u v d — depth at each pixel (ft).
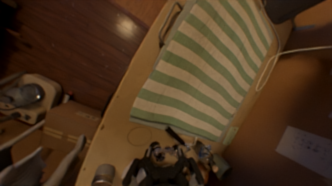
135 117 0.707
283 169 0.824
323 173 0.592
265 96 1.294
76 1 2.019
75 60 2.381
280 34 1.124
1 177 0.533
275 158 0.924
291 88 1.065
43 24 1.885
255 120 1.275
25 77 1.754
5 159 0.687
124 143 0.767
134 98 0.701
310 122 0.804
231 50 0.859
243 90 1.065
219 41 0.789
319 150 0.666
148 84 0.677
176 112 0.824
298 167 0.738
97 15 2.284
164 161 0.976
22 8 1.637
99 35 2.433
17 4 1.551
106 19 2.384
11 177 0.572
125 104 0.689
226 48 0.833
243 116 1.263
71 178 1.826
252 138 1.208
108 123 0.681
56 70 2.266
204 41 0.741
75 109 2.149
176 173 0.487
